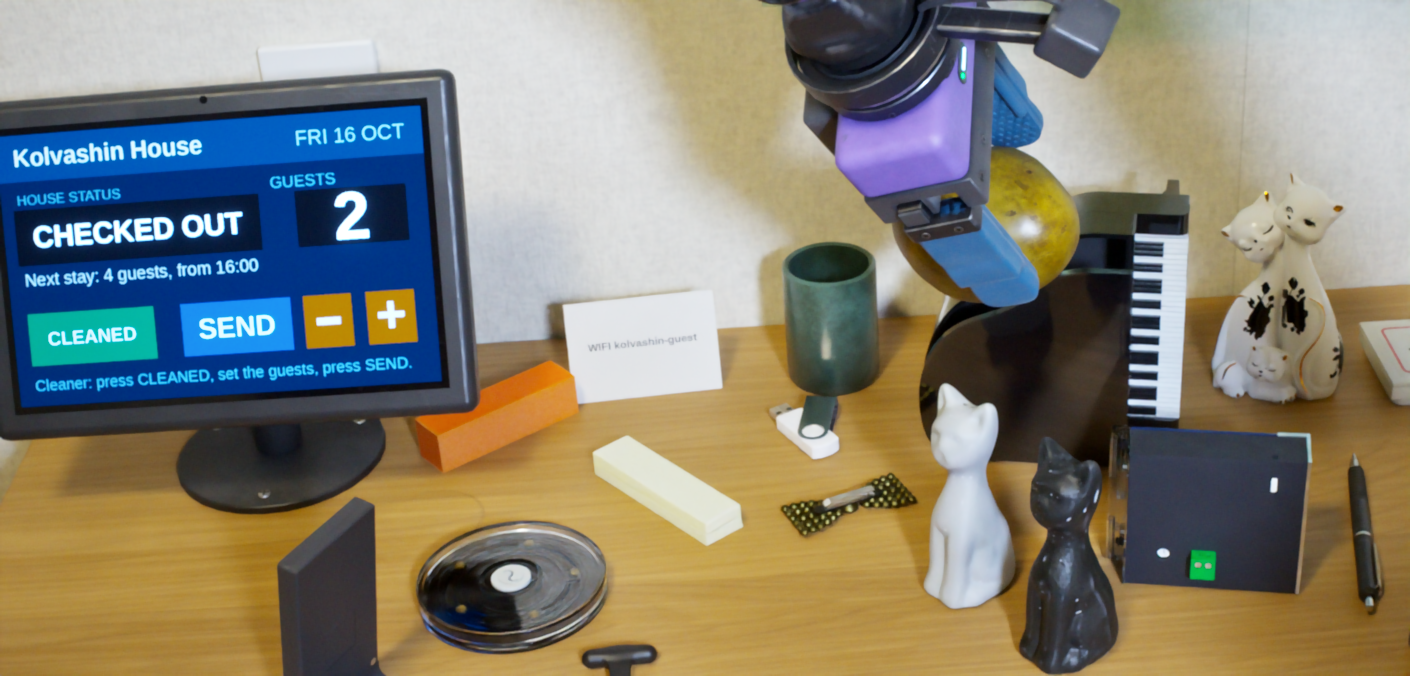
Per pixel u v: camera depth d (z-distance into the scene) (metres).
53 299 1.105
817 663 1.018
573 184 1.268
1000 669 1.003
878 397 1.228
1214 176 1.267
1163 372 1.150
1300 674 0.982
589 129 1.250
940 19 0.803
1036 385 1.114
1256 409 1.187
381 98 1.089
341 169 1.093
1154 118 1.248
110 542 1.152
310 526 1.152
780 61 1.228
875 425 1.202
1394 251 1.294
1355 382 1.205
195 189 1.096
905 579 1.072
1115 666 0.998
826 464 1.170
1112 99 1.241
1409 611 1.017
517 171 1.263
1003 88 0.915
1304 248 1.152
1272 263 1.163
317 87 1.090
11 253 1.102
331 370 1.105
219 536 1.150
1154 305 1.130
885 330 1.296
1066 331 1.084
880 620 1.044
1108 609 0.992
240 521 1.161
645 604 1.069
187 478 1.194
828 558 1.093
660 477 1.144
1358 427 1.163
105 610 1.096
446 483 1.181
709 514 1.109
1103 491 1.127
